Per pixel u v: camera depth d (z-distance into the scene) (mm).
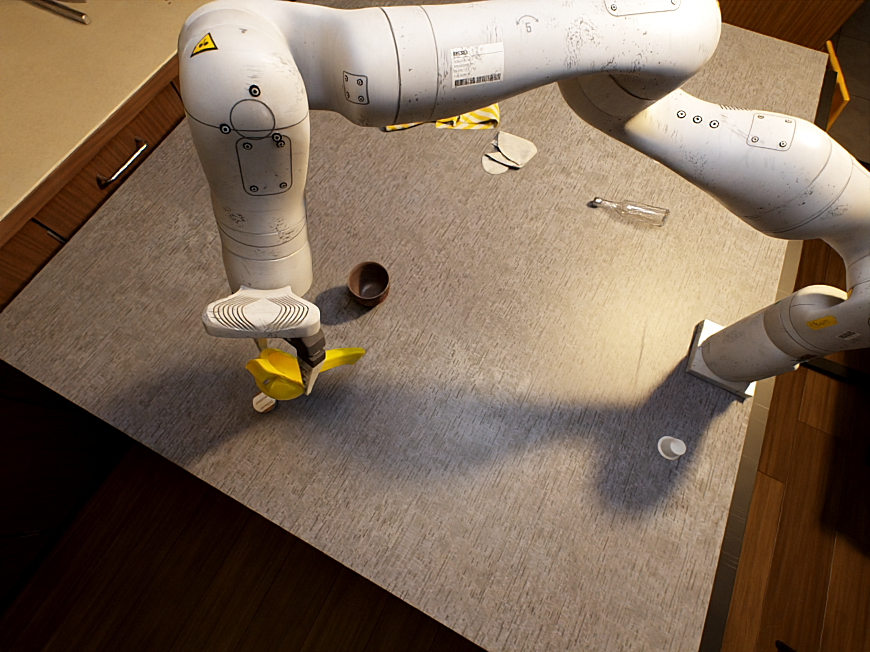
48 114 884
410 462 678
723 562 628
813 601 1330
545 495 660
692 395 717
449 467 675
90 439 1273
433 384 724
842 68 2195
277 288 350
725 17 1832
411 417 704
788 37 1790
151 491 1448
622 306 777
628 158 904
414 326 763
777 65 1007
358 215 851
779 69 1002
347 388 722
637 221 845
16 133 865
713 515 649
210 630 1302
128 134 971
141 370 733
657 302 780
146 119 994
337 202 862
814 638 1295
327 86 285
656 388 721
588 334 757
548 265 809
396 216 850
